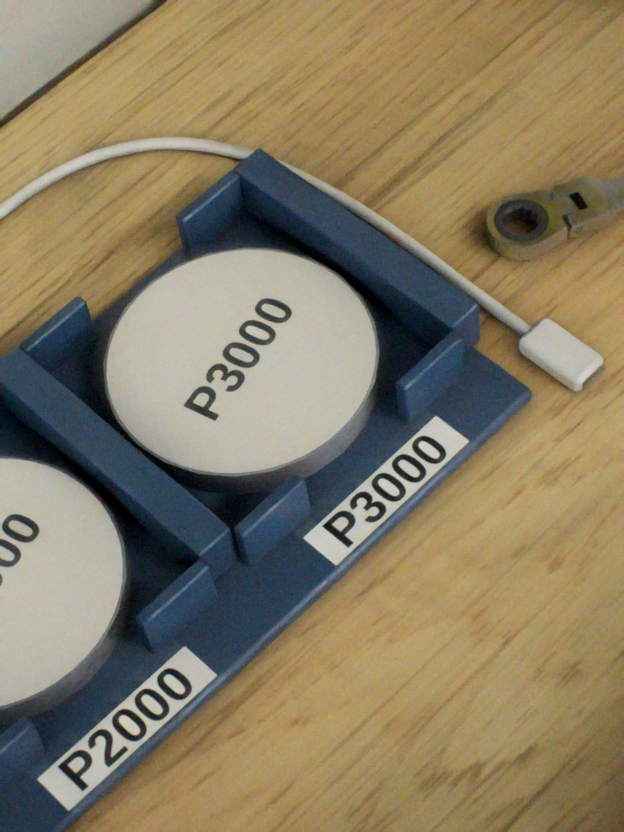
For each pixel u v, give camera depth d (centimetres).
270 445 49.7
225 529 47.5
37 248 56.3
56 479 50.0
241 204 54.7
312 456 49.4
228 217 54.7
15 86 61.9
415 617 47.9
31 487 50.0
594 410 50.5
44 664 47.0
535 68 57.5
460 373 50.9
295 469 49.5
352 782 45.7
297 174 56.0
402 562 48.8
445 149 56.2
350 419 49.8
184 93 58.9
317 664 47.5
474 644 47.2
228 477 49.4
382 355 51.8
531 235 53.2
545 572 48.0
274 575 48.5
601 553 48.1
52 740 46.8
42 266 55.9
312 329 51.5
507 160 55.6
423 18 59.3
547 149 55.7
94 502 49.4
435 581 48.4
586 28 58.2
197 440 50.1
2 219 57.1
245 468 49.4
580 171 55.0
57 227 56.6
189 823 45.7
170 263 54.6
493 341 52.2
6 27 59.9
